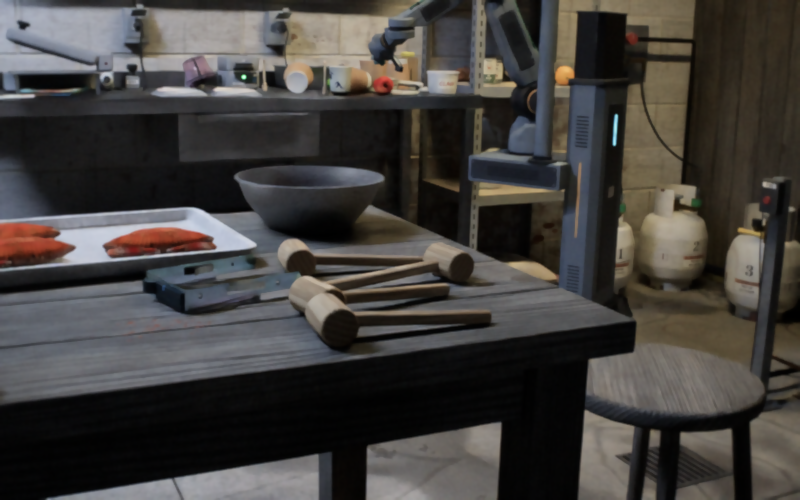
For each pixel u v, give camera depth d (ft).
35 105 8.688
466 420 3.306
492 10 9.380
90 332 3.049
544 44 8.963
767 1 13.382
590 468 7.985
